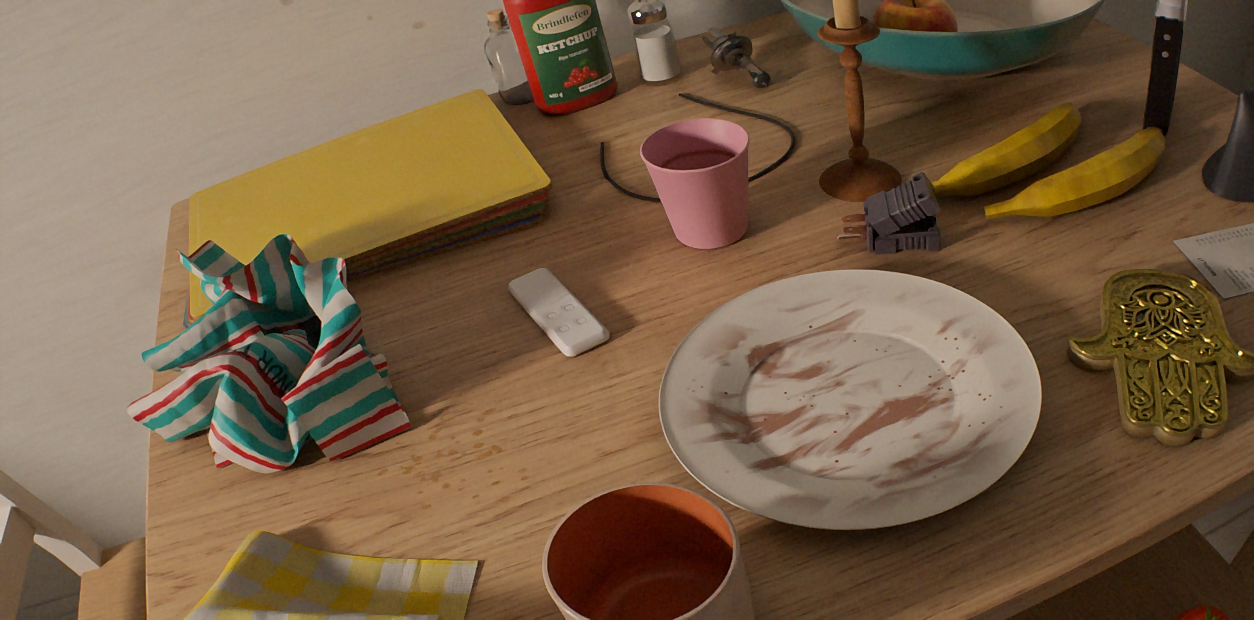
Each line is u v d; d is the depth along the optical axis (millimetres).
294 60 839
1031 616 680
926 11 739
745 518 474
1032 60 695
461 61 898
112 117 809
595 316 616
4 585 732
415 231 690
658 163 640
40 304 909
